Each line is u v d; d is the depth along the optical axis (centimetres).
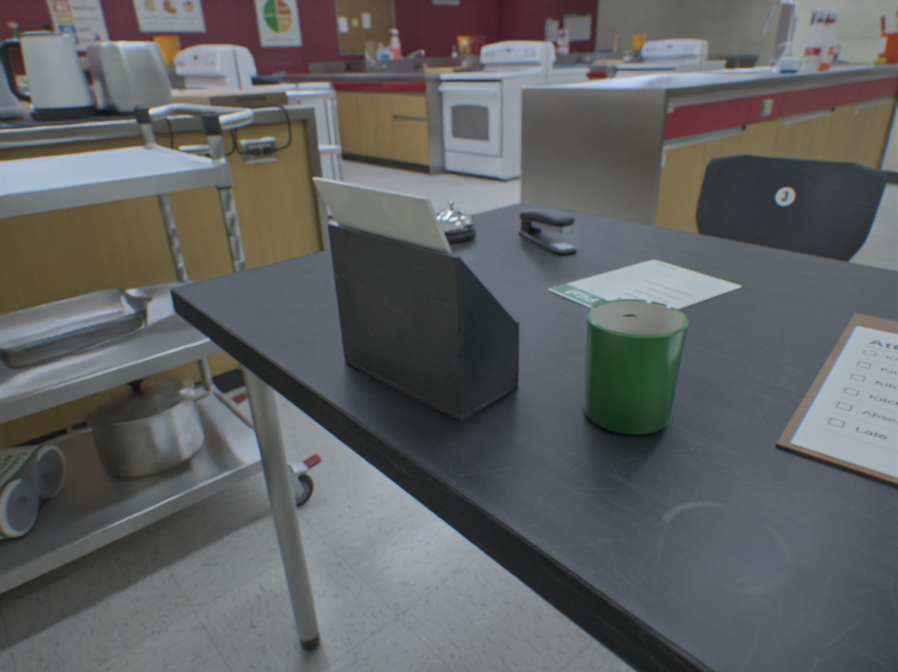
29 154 148.0
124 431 130.4
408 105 580.3
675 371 47.5
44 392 106.0
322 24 982.3
